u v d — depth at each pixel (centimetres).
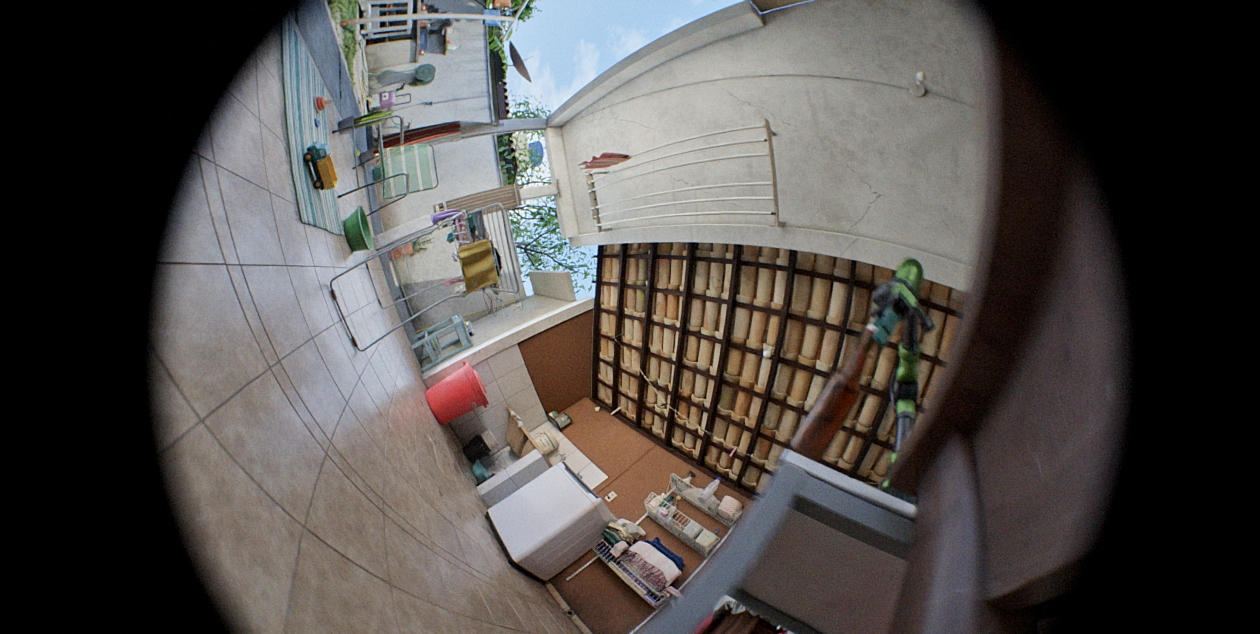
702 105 149.5
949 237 74.0
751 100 122.6
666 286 296.5
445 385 227.7
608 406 413.8
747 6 57.0
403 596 31.7
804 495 18.2
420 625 28.2
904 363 42.7
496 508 184.2
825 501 17.1
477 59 190.5
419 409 171.0
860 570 17.6
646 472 283.2
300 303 38.1
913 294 31.1
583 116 233.9
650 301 306.7
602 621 143.9
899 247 100.9
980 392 6.5
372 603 20.3
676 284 285.8
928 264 88.8
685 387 300.2
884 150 81.2
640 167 228.4
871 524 13.5
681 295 278.6
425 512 82.7
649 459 299.0
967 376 7.2
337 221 73.3
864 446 156.9
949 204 64.5
